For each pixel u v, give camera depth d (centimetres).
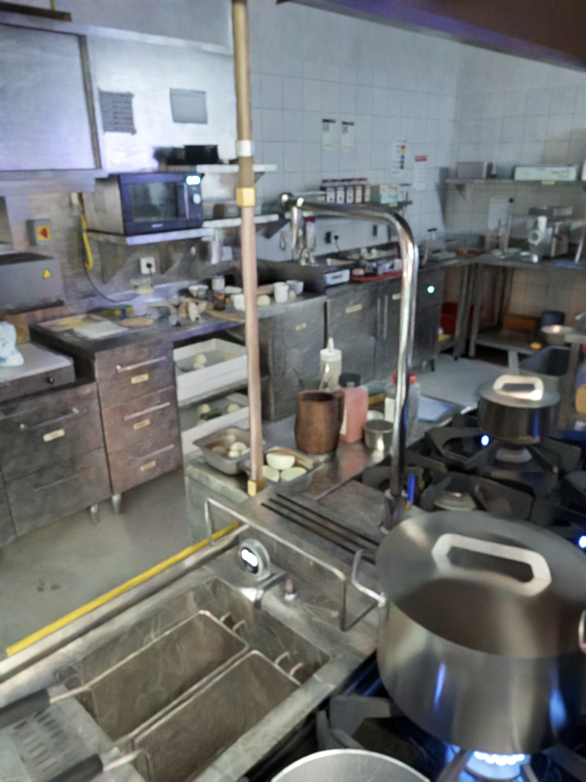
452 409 197.6
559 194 501.5
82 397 265.2
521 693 73.0
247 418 354.9
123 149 324.0
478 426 173.0
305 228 383.7
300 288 368.6
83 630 106.3
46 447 258.6
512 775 83.7
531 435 162.7
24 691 94.3
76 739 87.6
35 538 286.1
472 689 74.2
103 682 105.6
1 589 252.1
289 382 364.8
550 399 163.0
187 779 108.4
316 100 418.0
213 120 360.9
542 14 176.3
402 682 82.1
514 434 163.1
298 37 392.5
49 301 246.2
